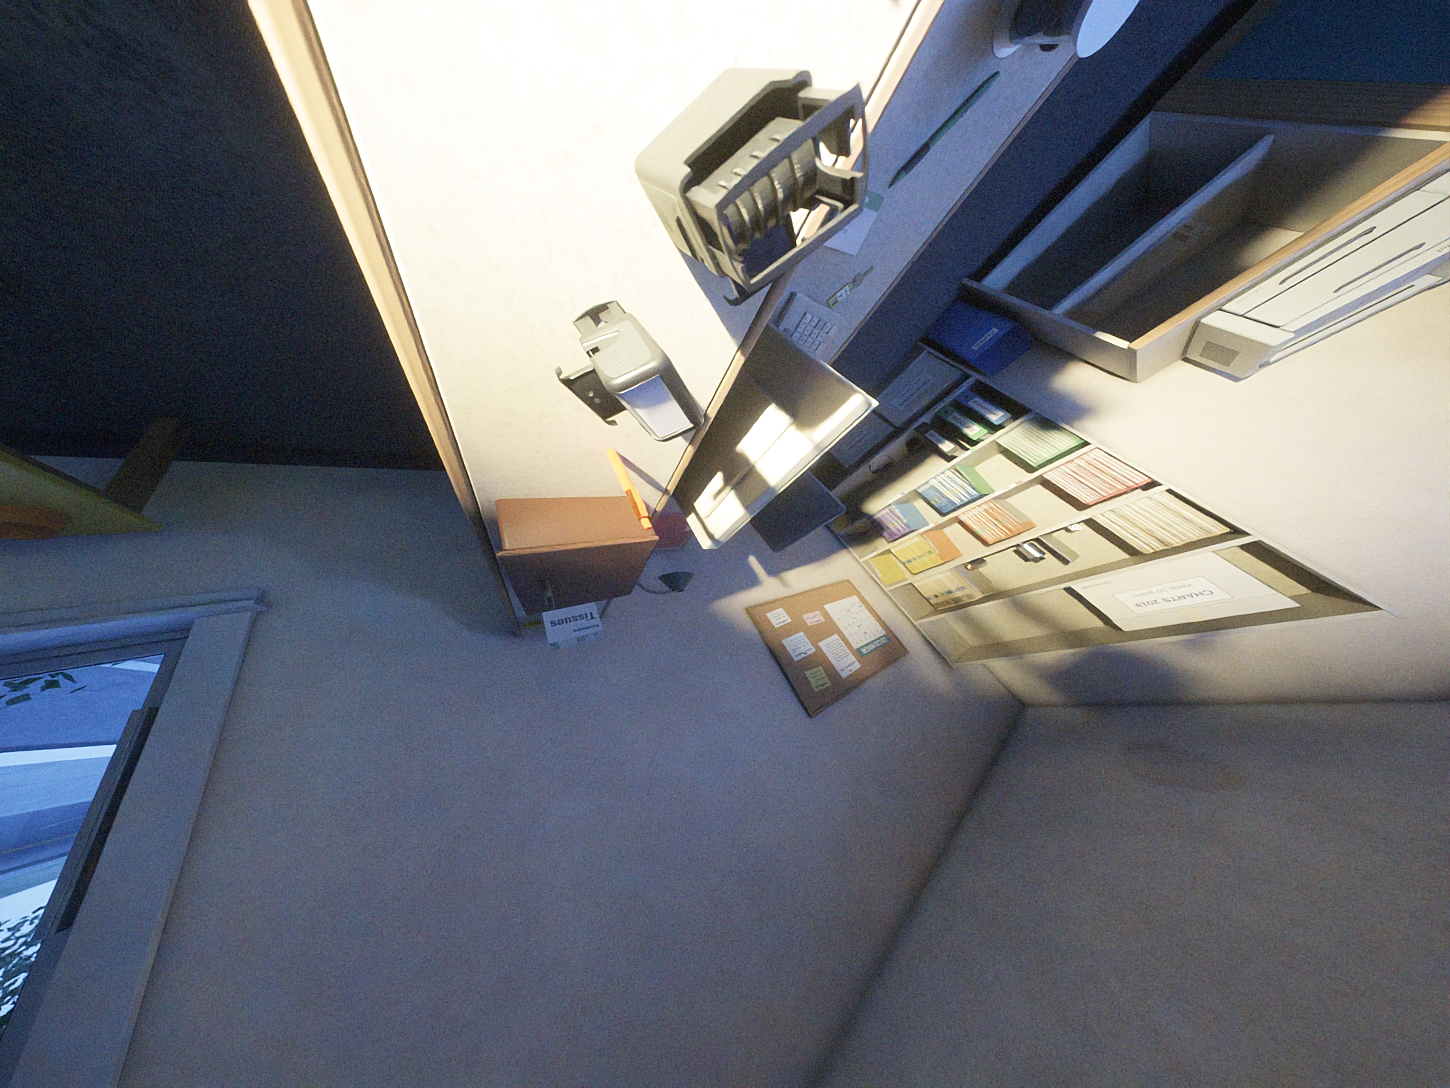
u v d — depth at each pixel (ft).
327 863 1.840
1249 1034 1.632
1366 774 2.617
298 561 2.752
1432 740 2.691
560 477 1.139
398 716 2.364
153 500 2.629
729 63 0.453
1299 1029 1.595
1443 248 2.196
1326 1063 1.485
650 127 0.481
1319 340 3.193
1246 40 2.544
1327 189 2.724
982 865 3.035
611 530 1.223
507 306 0.626
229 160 1.811
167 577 2.360
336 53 0.358
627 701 3.070
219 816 1.802
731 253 0.454
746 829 2.770
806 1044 2.109
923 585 5.709
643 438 1.098
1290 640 3.567
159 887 1.582
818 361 1.109
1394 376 2.955
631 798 2.594
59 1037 1.303
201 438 3.015
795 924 2.485
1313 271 2.531
